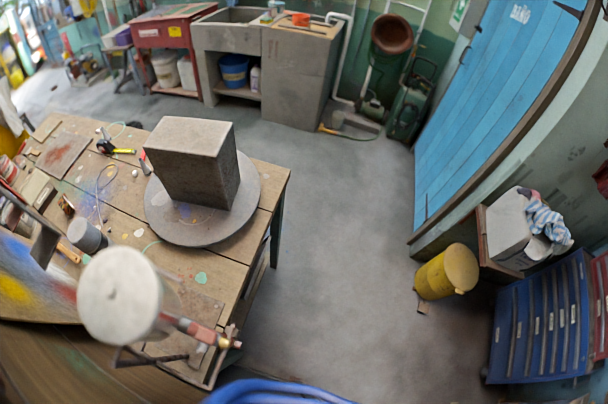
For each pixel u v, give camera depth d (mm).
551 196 667
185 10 1530
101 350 323
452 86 1345
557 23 282
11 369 84
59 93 2455
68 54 2384
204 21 1514
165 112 2133
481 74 948
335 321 1326
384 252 1569
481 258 807
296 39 1386
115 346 395
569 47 270
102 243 422
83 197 623
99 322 166
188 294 519
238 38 1476
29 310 199
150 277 199
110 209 612
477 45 975
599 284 450
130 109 2159
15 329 148
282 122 2083
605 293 392
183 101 2230
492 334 1267
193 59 1797
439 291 1188
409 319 1344
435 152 1495
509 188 772
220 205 565
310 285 1428
